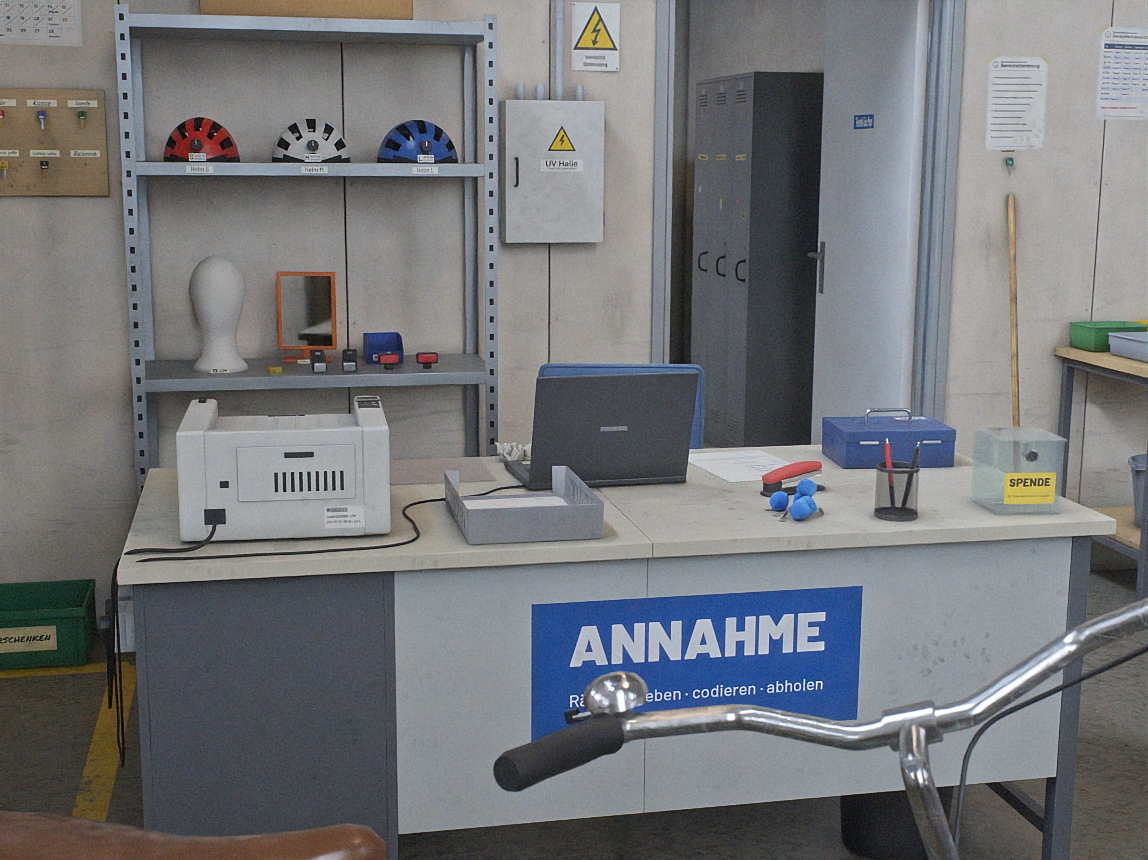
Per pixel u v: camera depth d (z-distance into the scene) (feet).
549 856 10.119
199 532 8.423
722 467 10.624
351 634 8.392
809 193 22.462
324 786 8.517
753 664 8.954
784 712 4.001
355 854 3.323
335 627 8.365
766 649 8.955
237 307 13.673
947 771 9.369
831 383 18.896
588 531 8.605
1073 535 9.141
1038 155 16.140
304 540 8.561
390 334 14.805
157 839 3.335
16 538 14.587
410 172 13.412
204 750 8.332
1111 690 13.353
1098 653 14.348
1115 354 15.778
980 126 15.941
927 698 9.247
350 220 14.723
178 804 8.355
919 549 9.054
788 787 9.153
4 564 14.607
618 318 15.475
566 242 15.218
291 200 14.571
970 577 9.161
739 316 22.950
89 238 14.237
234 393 14.784
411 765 8.612
